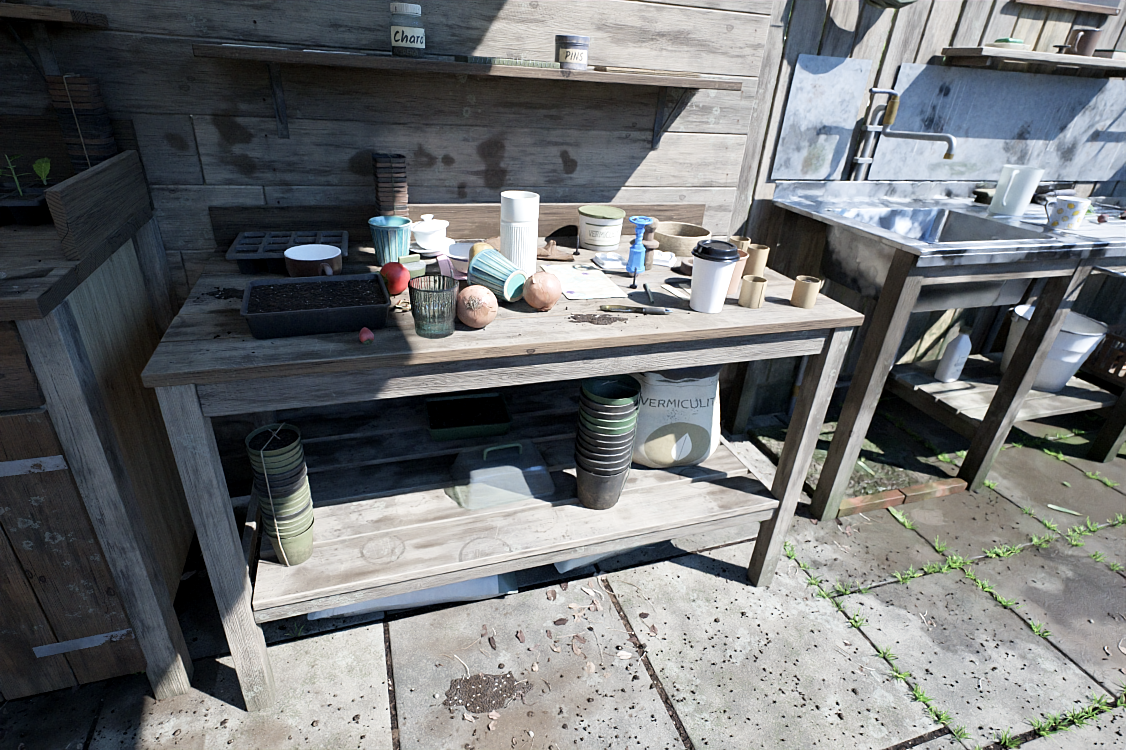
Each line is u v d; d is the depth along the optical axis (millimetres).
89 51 1195
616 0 1460
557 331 1072
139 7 1190
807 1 1705
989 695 1367
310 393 958
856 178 2006
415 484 1442
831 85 1840
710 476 1549
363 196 1482
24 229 1084
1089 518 1969
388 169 1359
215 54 1109
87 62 1202
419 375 1005
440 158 1498
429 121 1450
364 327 972
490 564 1263
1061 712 1341
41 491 952
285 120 1350
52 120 1201
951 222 1968
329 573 1181
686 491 1483
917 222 1979
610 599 1545
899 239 1539
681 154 1699
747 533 1799
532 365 1067
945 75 1954
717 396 1520
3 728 1171
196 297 1110
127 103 1252
